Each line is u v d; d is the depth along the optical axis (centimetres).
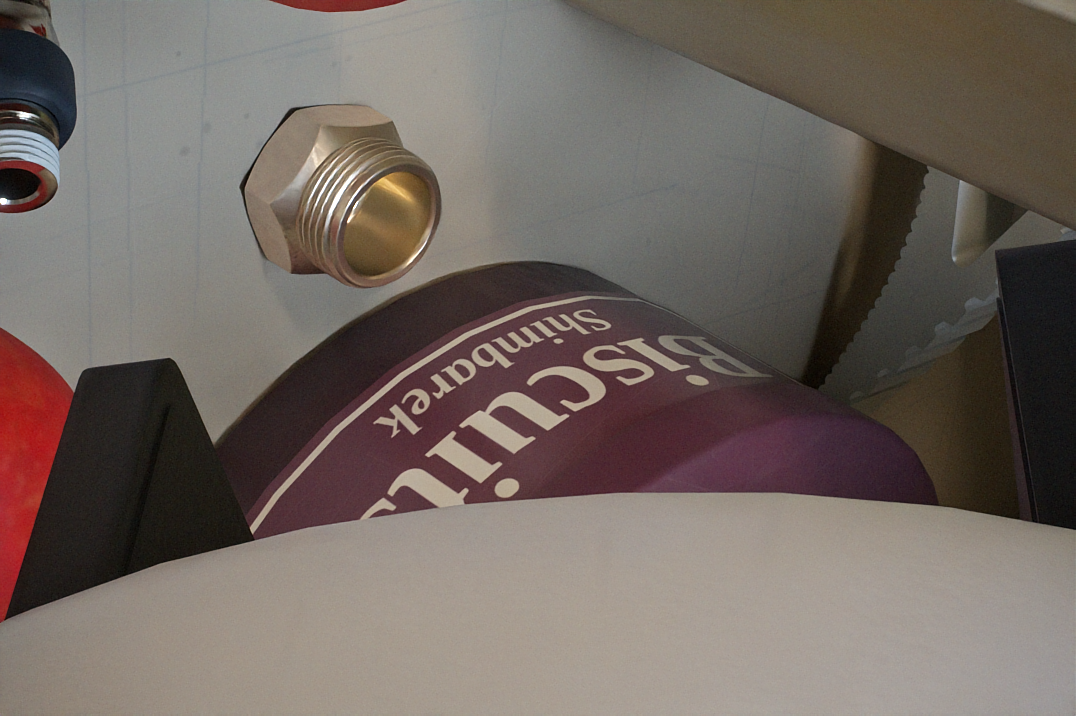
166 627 7.1
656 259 49.3
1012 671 6.5
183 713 6.7
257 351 41.9
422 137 42.4
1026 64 32.0
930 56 33.9
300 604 7.0
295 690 6.6
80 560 9.6
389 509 39.7
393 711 6.4
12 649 7.5
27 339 37.9
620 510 7.2
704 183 49.3
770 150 50.5
